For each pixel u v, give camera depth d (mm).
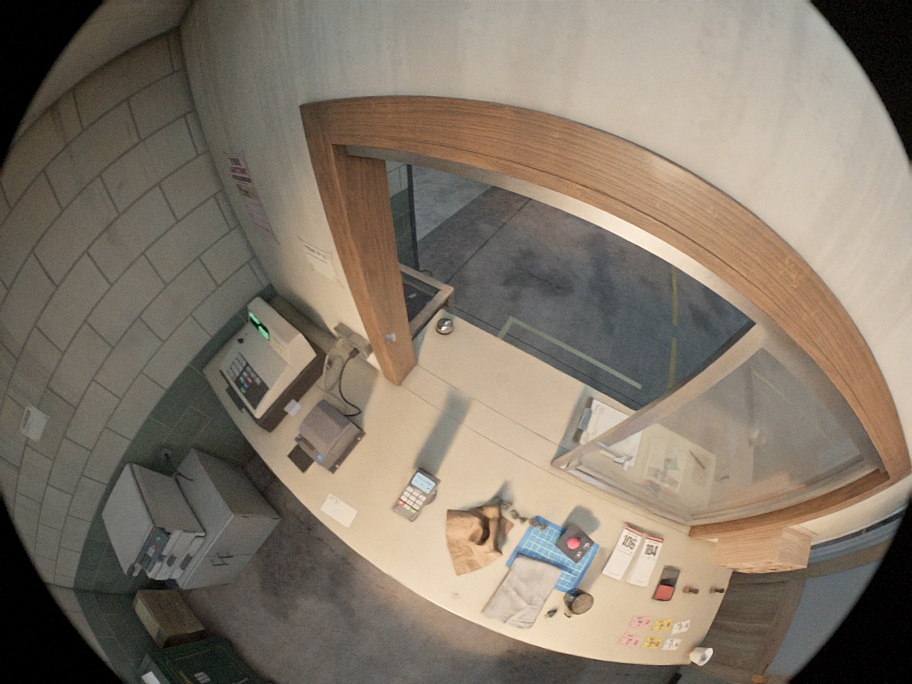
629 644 428
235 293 1131
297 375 993
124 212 440
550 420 1036
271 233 803
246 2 144
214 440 1262
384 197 541
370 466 909
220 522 878
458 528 779
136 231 525
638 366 2238
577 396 1097
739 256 164
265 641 745
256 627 805
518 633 541
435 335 1261
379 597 1168
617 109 163
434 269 2868
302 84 292
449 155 283
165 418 889
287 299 1316
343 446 905
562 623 550
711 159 139
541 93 189
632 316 2598
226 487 1102
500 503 843
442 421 1028
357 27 189
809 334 131
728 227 157
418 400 1075
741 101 82
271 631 823
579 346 2355
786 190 97
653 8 69
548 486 881
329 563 1271
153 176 493
